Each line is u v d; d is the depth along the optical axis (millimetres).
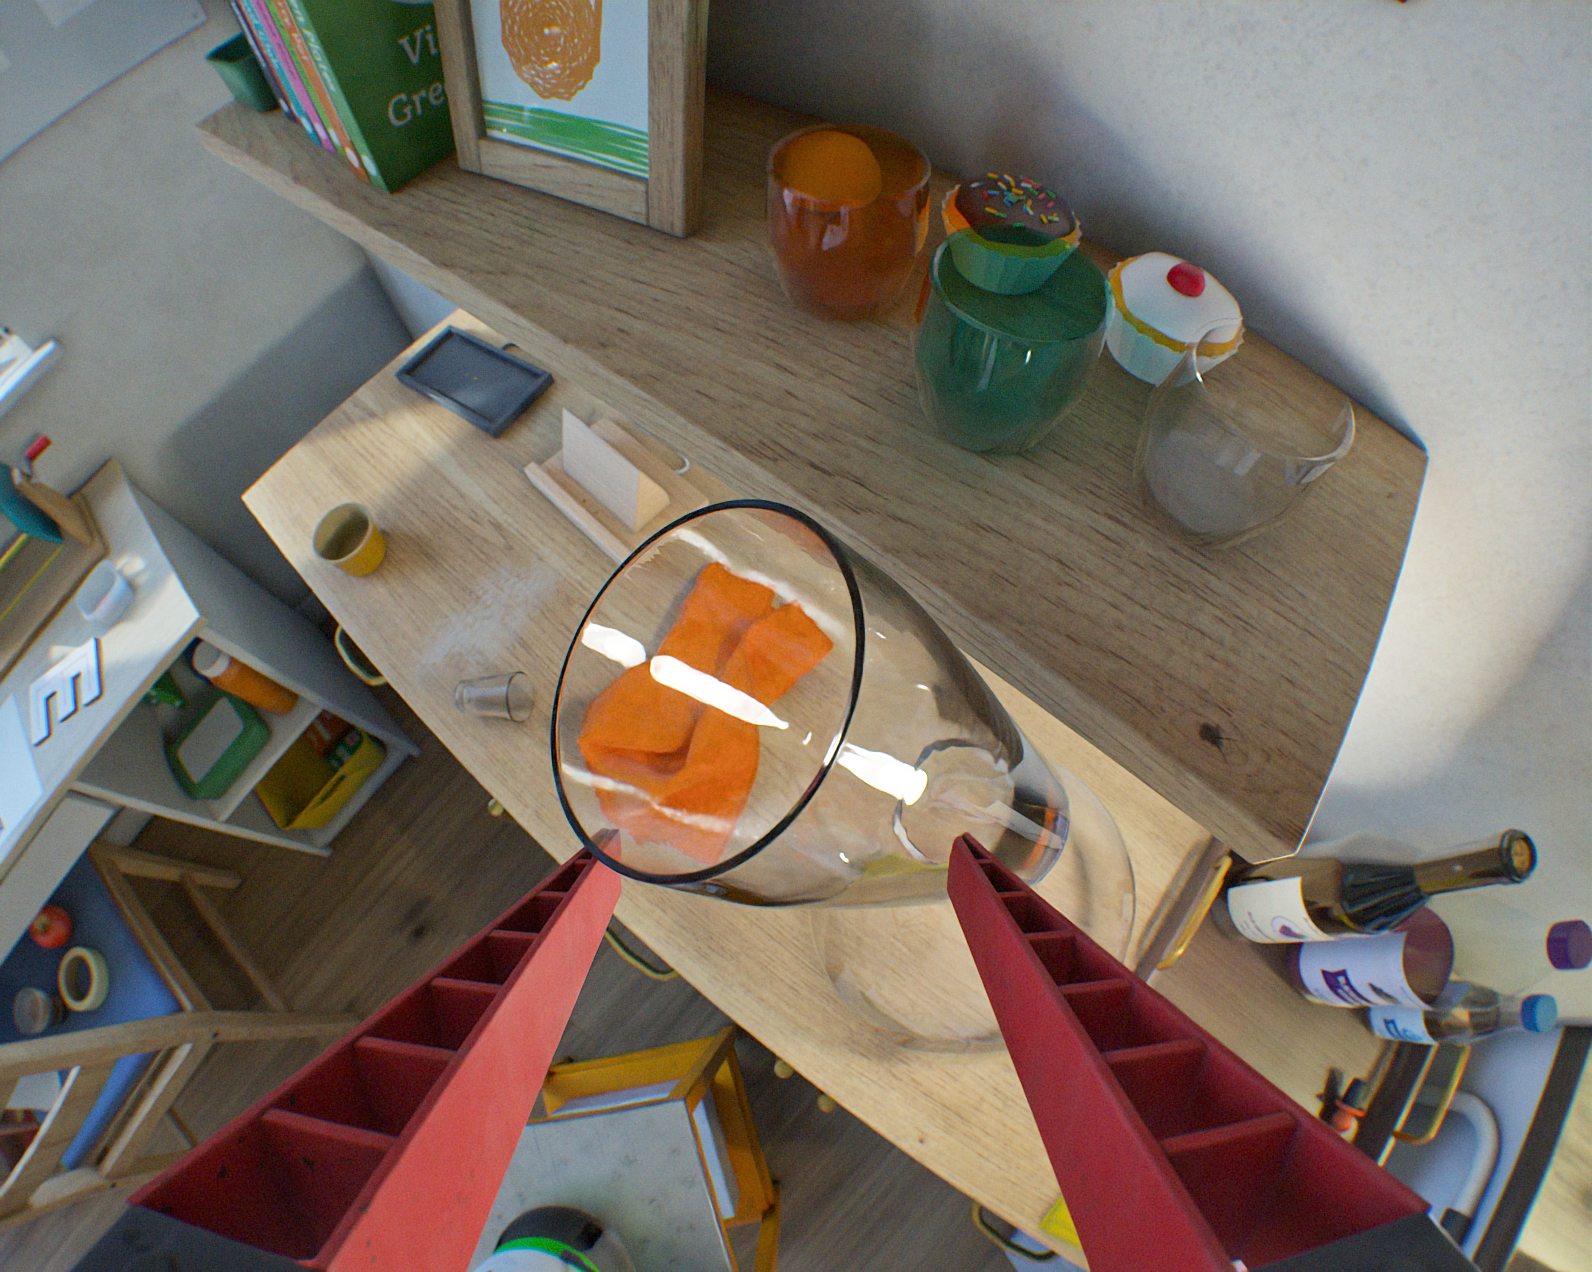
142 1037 678
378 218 331
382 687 1504
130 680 745
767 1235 863
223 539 1219
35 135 554
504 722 628
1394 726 393
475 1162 68
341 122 306
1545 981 416
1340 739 210
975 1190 465
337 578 691
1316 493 251
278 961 1245
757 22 326
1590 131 131
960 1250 1041
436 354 811
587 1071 1064
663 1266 570
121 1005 778
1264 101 209
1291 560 238
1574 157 140
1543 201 158
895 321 284
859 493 249
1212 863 539
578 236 313
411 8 273
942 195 324
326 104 299
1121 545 240
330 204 344
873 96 327
